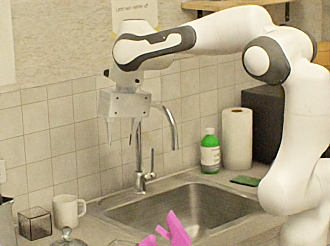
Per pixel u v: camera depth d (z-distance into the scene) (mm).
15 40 2487
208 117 3131
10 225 2225
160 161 2995
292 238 1894
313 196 1846
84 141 2732
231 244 2404
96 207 2714
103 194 2832
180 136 3044
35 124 2583
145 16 2829
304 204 1837
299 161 1818
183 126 3045
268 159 3112
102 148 2792
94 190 2800
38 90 2568
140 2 2802
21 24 2492
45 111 2601
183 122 3042
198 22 1932
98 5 2682
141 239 2461
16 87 2520
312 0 3461
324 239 1905
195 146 3110
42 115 2596
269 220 2580
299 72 1794
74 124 2690
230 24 1873
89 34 2677
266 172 3049
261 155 3136
